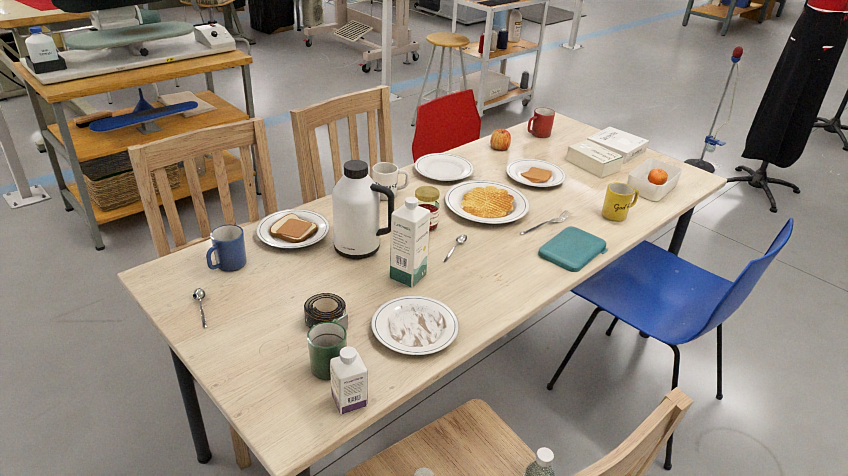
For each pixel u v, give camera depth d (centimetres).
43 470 185.5
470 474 140.2
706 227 324.6
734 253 304.9
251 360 128.2
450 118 253.2
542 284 155.1
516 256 165.0
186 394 172.5
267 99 444.2
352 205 150.6
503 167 209.1
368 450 197.3
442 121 250.4
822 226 331.6
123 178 279.2
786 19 744.4
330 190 337.4
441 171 203.3
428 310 142.8
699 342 248.5
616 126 434.7
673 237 223.0
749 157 338.9
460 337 137.2
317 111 201.9
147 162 172.0
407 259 147.1
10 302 247.8
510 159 214.6
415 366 129.1
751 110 475.4
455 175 201.4
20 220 297.5
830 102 500.1
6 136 294.6
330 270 155.6
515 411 213.8
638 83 515.8
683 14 739.1
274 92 456.4
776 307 270.3
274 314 140.5
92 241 286.0
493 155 216.6
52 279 261.3
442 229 174.4
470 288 152.3
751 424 214.2
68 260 272.9
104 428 199.3
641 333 249.5
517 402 217.3
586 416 213.5
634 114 455.9
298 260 158.5
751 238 317.6
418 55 534.9
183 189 301.8
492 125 424.9
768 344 249.6
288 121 413.1
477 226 176.6
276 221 169.4
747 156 340.1
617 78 524.1
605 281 204.7
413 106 447.0
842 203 354.8
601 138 222.8
